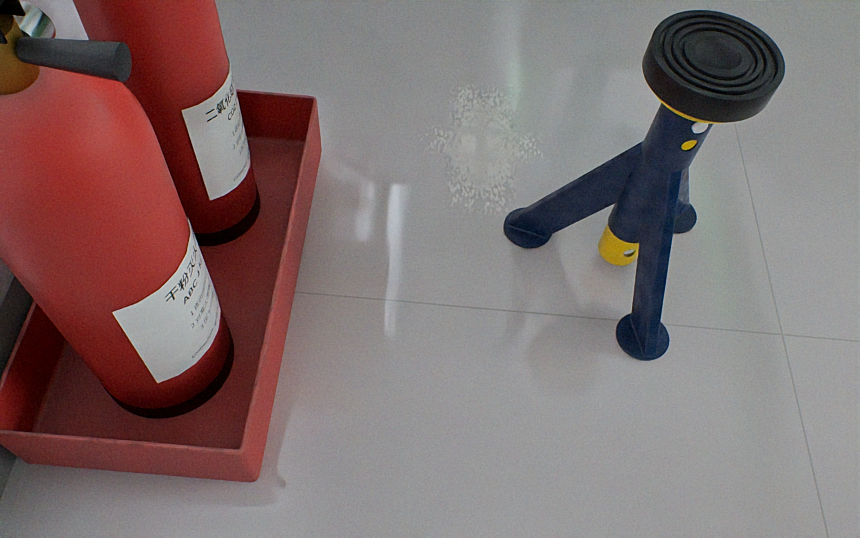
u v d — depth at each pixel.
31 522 0.660
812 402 0.766
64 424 0.698
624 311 0.814
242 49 1.010
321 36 1.033
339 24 1.049
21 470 0.684
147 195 0.479
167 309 0.567
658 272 0.731
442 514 0.683
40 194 0.423
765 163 0.947
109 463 0.664
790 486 0.716
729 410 0.756
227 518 0.671
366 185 0.892
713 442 0.736
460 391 0.751
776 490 0.713
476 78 1.004
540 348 0.783
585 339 0.792
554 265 0.842
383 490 0.692
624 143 0.953
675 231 0.872
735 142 0.964
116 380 0.634
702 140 0.652
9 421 0.651
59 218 0.437
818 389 0.775
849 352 0.801
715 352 0.792
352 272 0.823
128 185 0.457
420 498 0.690
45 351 0.704
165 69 0.601
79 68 0.394
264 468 0.697
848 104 1.016
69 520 0.662
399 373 0.759
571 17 1.086
